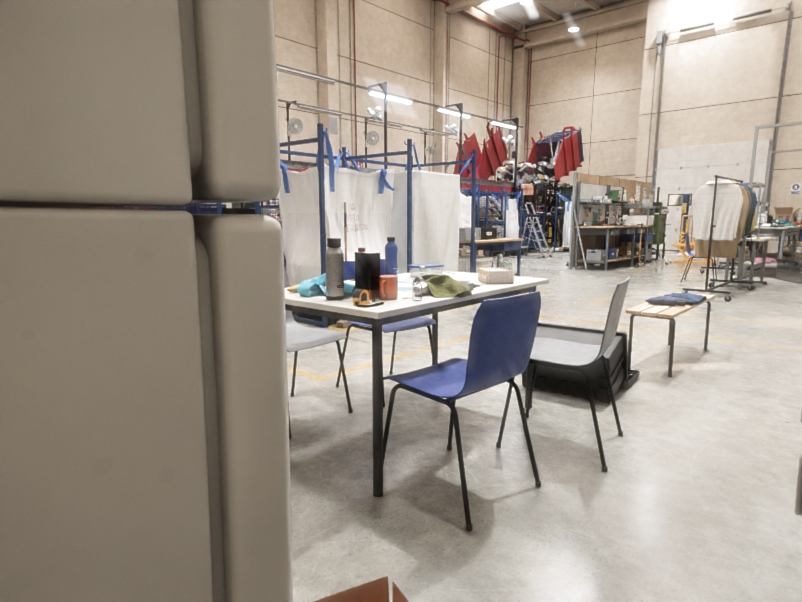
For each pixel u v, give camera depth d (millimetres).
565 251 16810
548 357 2464
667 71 17365
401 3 20137
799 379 3683
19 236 253
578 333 3393
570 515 1983
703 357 4232
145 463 307
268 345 360
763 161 15898
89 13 265
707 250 7351
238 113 327
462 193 15128
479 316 1801
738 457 2482
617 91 23530
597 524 1928
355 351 4367
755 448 2581
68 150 264
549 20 25130
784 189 15734
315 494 2122
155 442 309
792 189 15613
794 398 3298
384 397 3254
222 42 316
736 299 7229
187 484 327
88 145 270
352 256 5669
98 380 284
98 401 285
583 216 11473
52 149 259
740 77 16136
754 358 4215
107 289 282
